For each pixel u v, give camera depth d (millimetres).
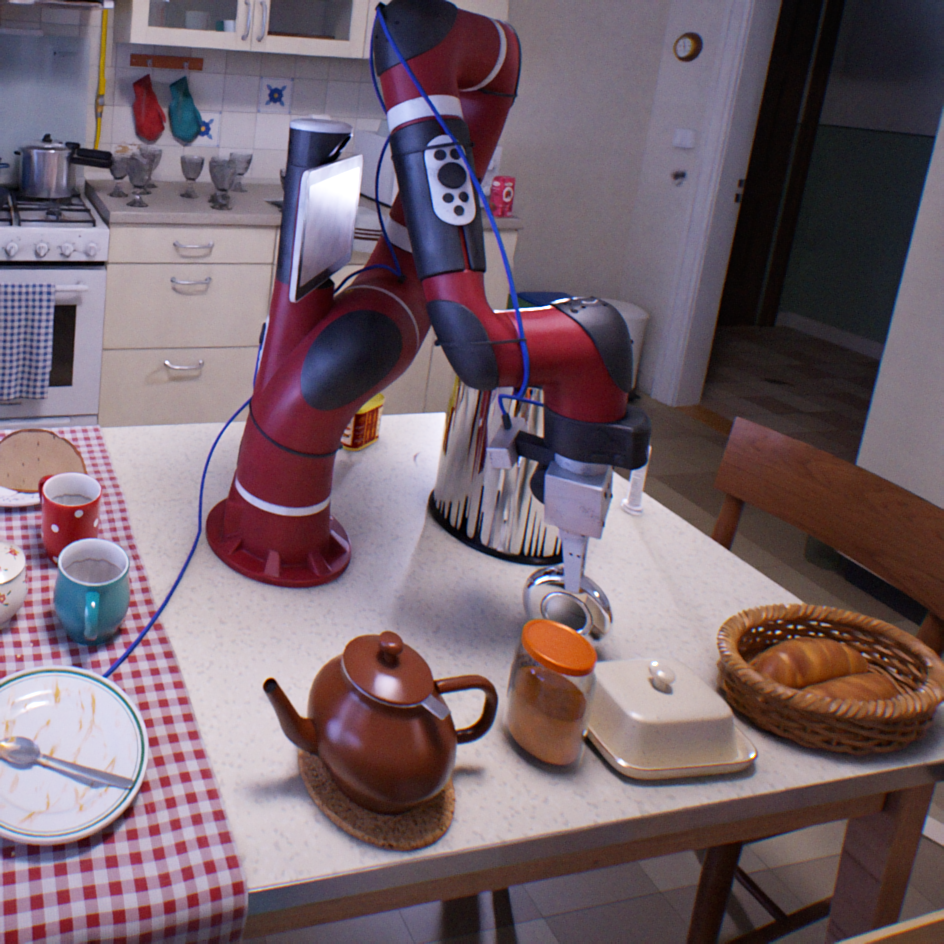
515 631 981
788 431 3353
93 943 620
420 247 910
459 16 991
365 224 2771
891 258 4300
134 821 708
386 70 977
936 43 4126
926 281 2126
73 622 893
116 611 899
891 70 4325
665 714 798
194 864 670
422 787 692
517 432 963
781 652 911
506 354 850
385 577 1066
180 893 647
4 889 642
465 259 882
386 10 997
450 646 948
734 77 3267
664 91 3611
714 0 3380
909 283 2164
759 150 4553
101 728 792
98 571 975
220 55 3165
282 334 1046
